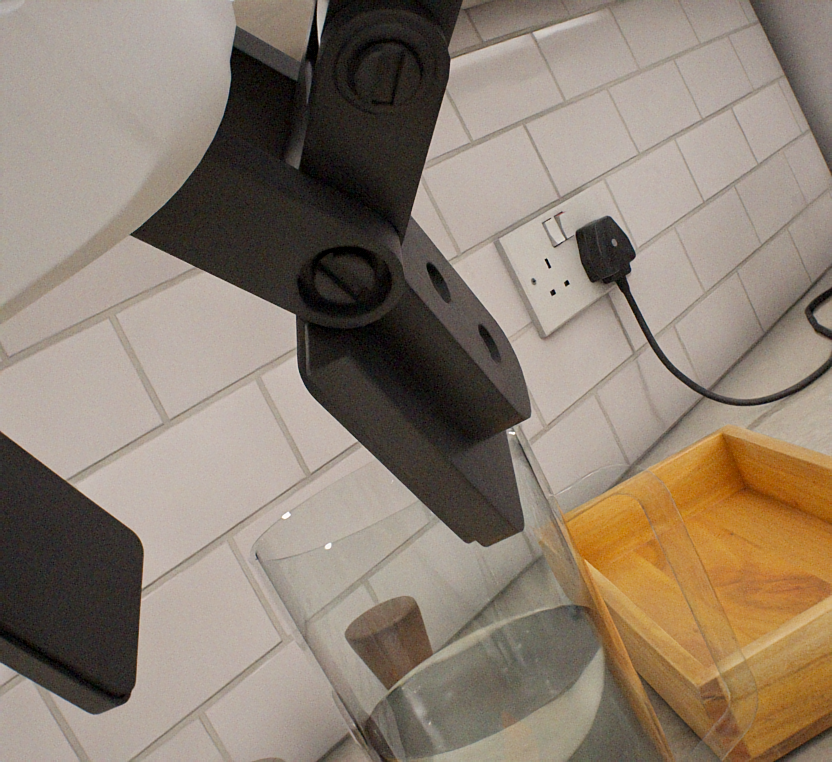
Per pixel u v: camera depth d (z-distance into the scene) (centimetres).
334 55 10.1
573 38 106.3
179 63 8.1
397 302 12.3
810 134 137.2
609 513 73.9
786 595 56.8
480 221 90.5
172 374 68.2
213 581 66.5
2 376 60.7
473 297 14.3
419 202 86.3
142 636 62.5
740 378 105.5
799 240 127.4
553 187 98.0
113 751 59.5
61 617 15.5
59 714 58.0
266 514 70.2
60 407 62.7
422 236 13.5
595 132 104.6
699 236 112.4
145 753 60.7
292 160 11.6
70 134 8.2
